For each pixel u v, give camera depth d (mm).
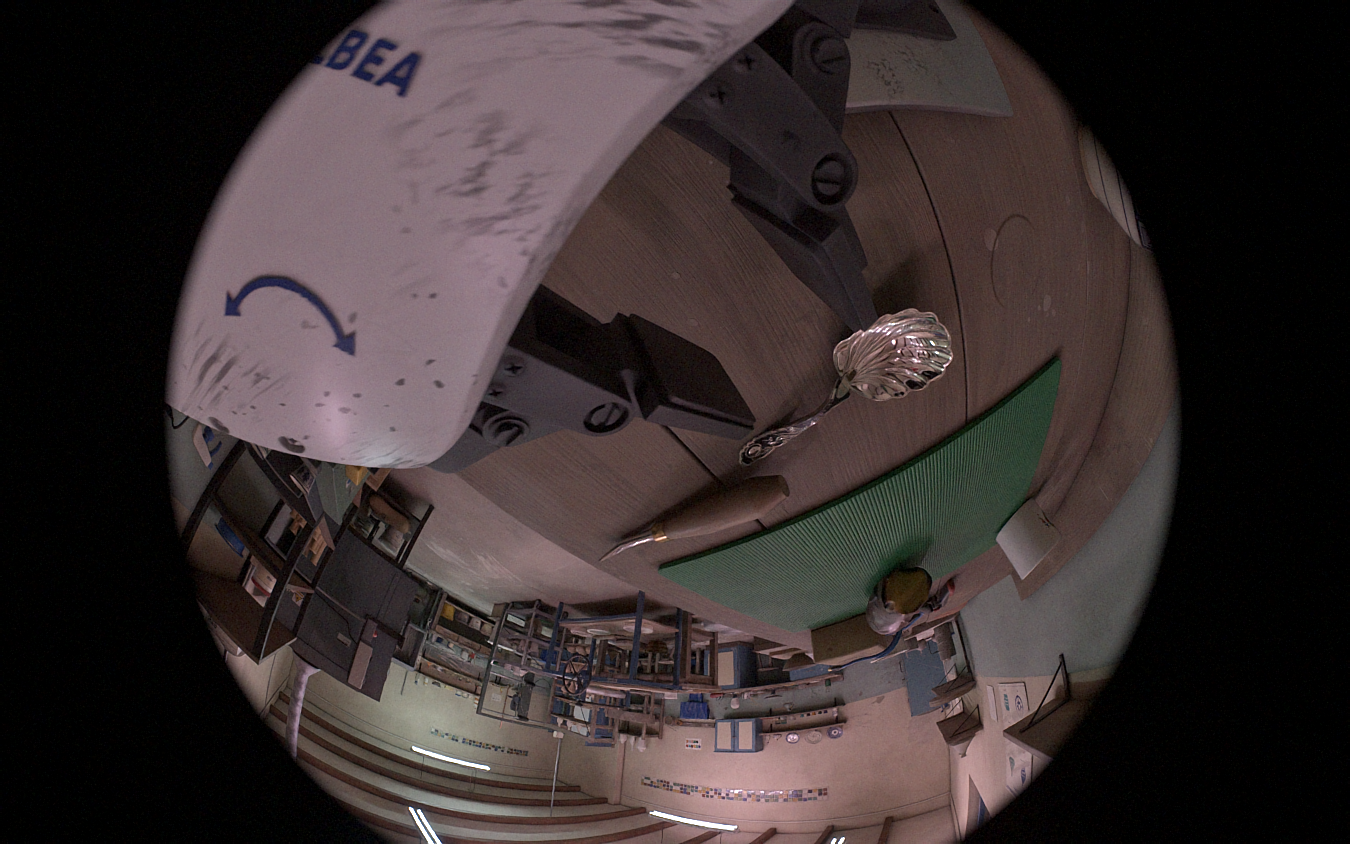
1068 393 112
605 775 2913
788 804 1601
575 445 167
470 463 66
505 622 3260
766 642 932
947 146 57
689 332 124
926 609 372
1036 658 229
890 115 58
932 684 1572
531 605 3179
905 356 114
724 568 242
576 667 3137
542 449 171
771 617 342
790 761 2177
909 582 232
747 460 163
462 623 4053
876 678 2464
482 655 3594
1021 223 63
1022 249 71
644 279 111
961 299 98
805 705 2760
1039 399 117
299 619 479
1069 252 55
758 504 153
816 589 280
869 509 188
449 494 1742
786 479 176
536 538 1956
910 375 117
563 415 56
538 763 3103
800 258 56
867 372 127
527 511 214
